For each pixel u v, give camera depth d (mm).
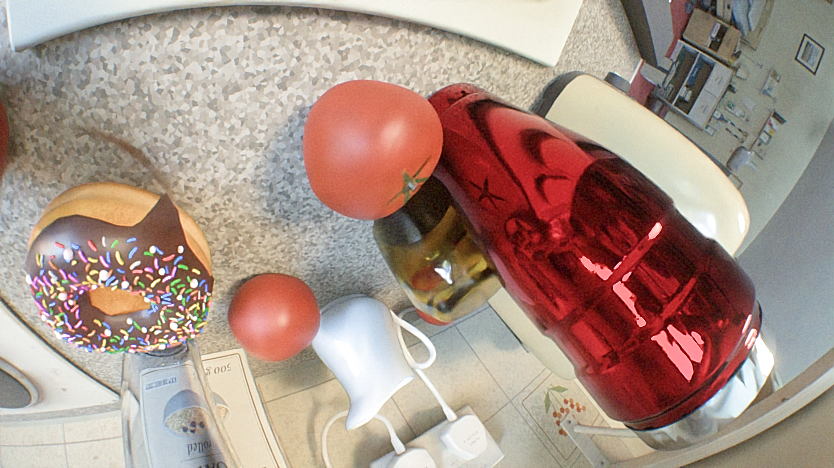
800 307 719
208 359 189
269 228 153
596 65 215
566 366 225
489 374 384
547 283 91
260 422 172
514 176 103
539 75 187
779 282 1110
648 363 63
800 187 1326
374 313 238
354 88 92
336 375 216
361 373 205
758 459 85
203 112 90
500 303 282
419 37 122
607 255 76
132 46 54
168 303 86
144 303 96
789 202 1488
